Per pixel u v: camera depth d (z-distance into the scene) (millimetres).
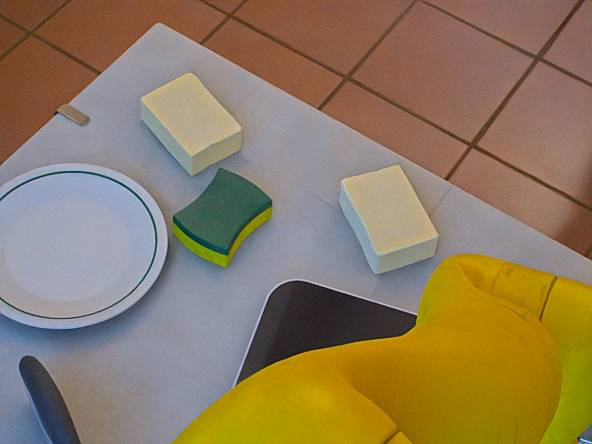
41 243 1213
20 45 2502
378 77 2513
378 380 388
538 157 2402
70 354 1143
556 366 527
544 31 2637
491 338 476
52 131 1317
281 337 1148
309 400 308
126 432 1095
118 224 1234
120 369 1136
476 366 448
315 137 1338
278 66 2514
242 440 295
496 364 461
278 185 1290
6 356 1137
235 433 297
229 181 1252
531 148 2416
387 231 1221
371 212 1235
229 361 1149
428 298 597
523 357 485
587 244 2271
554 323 583
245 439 296
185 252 1226
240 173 1297
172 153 1304
